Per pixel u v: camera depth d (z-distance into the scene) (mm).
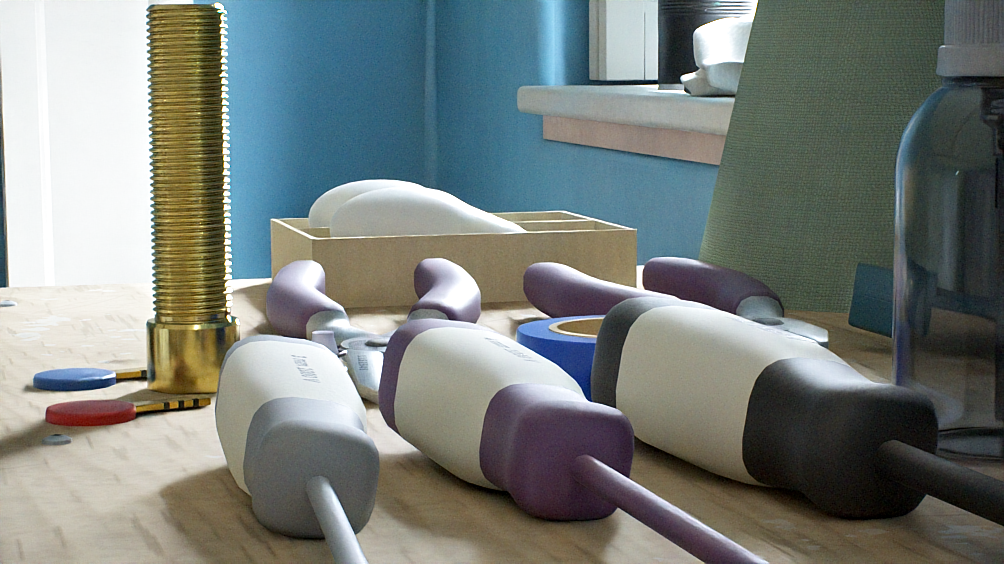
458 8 2788
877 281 626
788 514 416
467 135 2766
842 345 645
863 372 592
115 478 454
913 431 407
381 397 477
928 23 727
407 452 481
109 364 616
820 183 730
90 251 2649
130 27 2676
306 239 748
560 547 390
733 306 656
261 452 394
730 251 756
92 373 579
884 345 644
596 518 412
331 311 633
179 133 556
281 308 649
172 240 559
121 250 2658
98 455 480
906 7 727
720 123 1813
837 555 383
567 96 2235
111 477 455
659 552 386
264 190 2880
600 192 2237
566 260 762
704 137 1942
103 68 2665
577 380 516
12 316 725
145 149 2672
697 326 454
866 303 631
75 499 434
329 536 357
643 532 402
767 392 424
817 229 729
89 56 2661
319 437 392
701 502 427
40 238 2626
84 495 438
